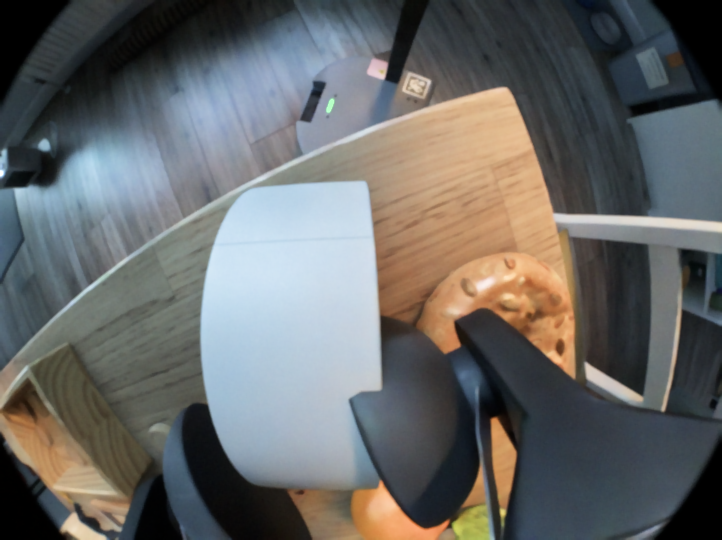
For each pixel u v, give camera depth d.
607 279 0.918
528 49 0.724
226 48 0.708
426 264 0.127
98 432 0.122
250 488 0.052
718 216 0.464
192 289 0.126
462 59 0.741
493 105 0.111
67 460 0.155
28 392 0.136
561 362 0.111
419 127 0.113
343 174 0.117
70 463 0.156
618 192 0.841
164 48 0.685
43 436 0.140
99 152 0.755
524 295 0.105
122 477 0.119
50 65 0.454
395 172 0.118
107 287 0.125
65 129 0.711
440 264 0.127
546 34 0.703
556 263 0.128
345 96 0.623
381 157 0.116
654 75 0.515
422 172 0.118
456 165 0.117
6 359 0.959
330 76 0.610
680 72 0.392
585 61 0.721
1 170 0.506
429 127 0.114
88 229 0.817
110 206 0.804
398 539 0.104
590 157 0.812
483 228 0.124
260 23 0.694
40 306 0.879
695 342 1.059
